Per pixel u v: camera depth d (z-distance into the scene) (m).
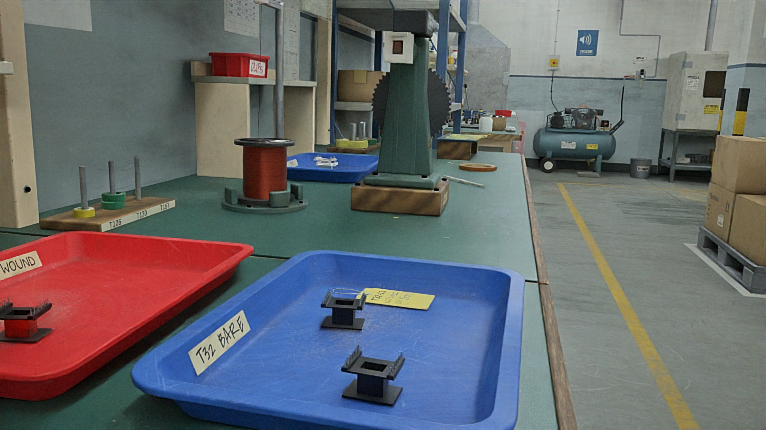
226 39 1.491
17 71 0.795
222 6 1.459
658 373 2.146
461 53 2.895
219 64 1.307
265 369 0.429
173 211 0.956
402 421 0.316
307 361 0.444
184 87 1.317
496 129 3.317
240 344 0.462
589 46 7.717
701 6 7.378
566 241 4.053
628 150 7.854
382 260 0.620
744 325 2.638
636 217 4.954
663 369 2.179
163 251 0.663
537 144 7.603
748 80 3.974
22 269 0.604
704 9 7.377
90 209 0.831
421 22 0.971
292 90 1.717
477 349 0.475
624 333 2.502
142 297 0.564
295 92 1.716
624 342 2.410
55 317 0.510
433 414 0.377
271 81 1.390
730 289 3.138
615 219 4.843
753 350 2.375
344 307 0.499
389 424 0.313
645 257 3.713
